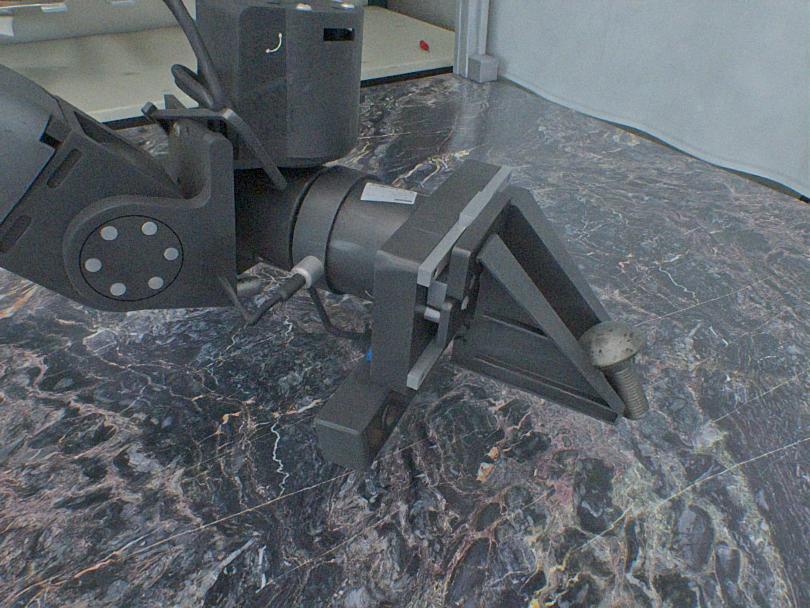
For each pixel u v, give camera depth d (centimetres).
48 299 48.4
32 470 34.5
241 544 30.6
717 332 44.7
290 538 30.9
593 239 56.1
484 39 98.6
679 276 50.9
